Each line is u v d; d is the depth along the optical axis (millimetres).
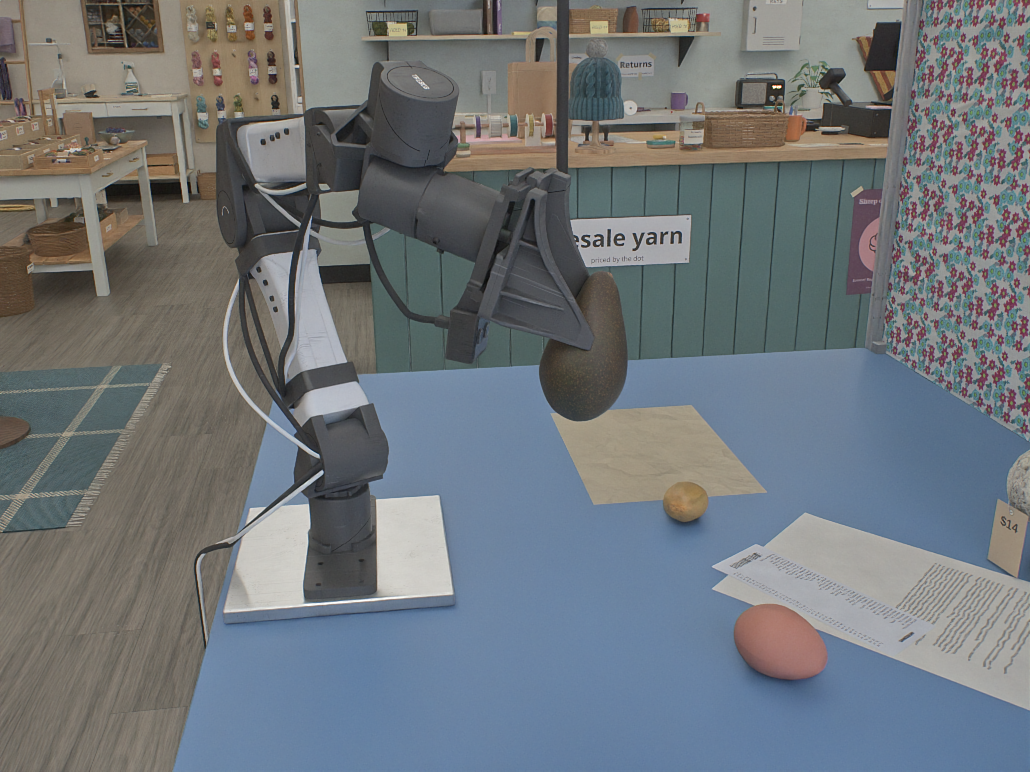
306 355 963
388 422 1399
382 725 784
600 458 1270
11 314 4952
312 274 993
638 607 940
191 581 2507
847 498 1153
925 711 791
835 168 3444
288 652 879
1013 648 869
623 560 1024
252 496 1179
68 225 5602
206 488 3025
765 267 3528
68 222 5600
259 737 772
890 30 3706
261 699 817
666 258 3451
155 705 2042
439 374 1595
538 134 3481
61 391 3865
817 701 805
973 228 1402
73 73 8368
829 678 833
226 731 780
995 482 1189
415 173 738
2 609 2395
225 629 914
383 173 737
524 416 1415
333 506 979
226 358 955
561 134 1467
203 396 3804
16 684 2115
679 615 926
